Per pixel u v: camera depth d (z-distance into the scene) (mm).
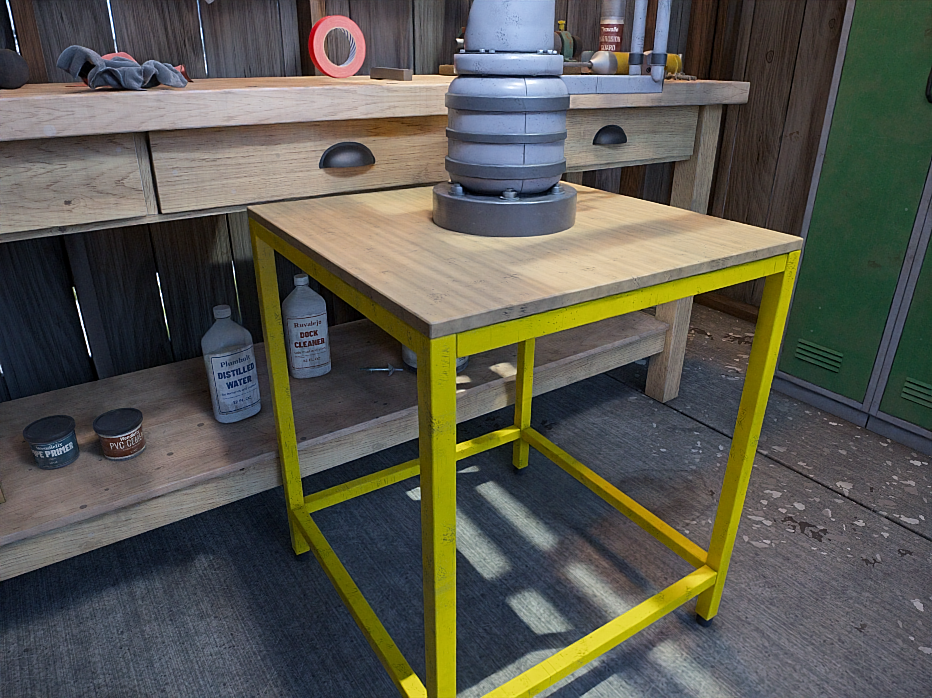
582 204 1028
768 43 2243
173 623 1128
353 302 708
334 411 1334
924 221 1511
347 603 1019
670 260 744
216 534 1345
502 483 1520
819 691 1009
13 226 840
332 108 979
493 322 601
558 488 1504
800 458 1619
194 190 957
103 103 805
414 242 807
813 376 1837
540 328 639
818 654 1074
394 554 1298
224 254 1664
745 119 2384
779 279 863
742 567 1267
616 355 1710
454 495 654
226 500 1184
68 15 1302
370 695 1005
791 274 863
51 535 1019
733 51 2340
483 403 1484
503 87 781
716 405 1870
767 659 1067
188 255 1613
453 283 661
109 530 1073
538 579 1238
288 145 1015
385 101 1024
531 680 882
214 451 1193
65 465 1140
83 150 857
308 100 954
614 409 1845
